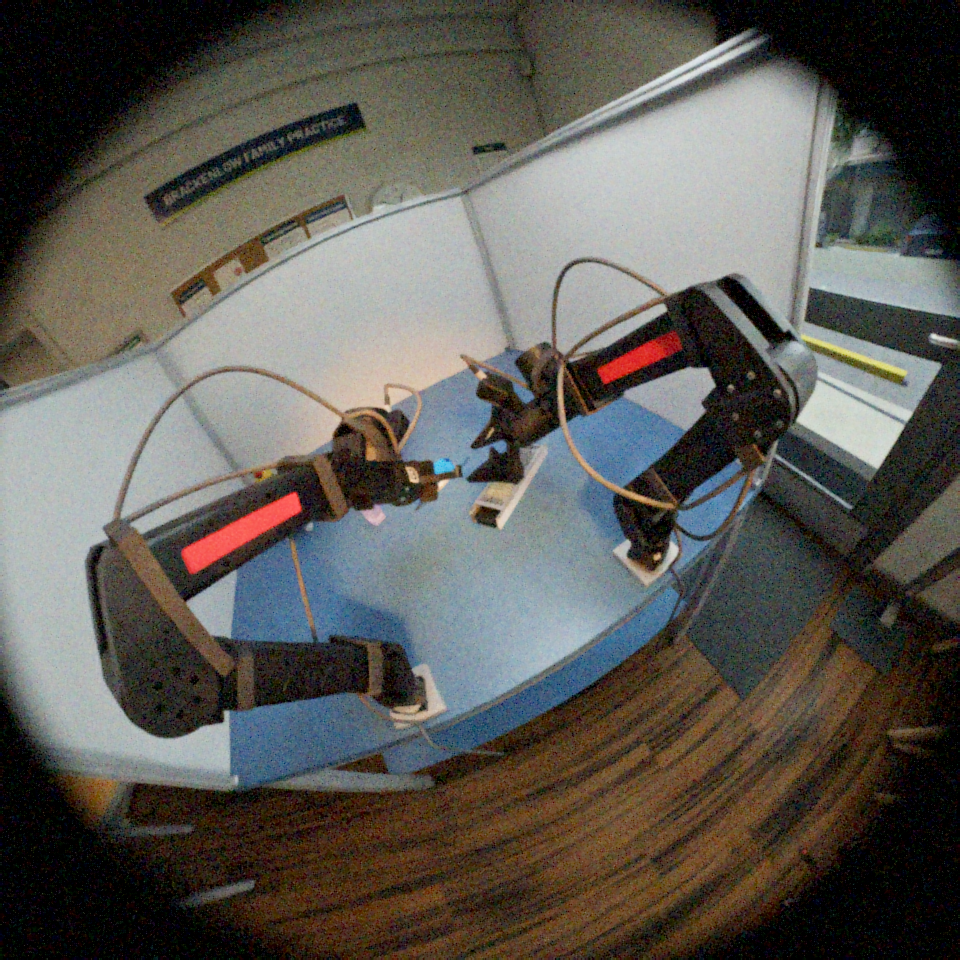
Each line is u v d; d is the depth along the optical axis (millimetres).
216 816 769
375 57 699
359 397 1101
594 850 581
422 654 471
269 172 866
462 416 955
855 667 627
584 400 375
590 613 448
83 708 192
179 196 736
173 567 138
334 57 658
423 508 718
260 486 224
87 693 206
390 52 703
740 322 150
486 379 453
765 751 608
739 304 192
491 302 1113
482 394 450
